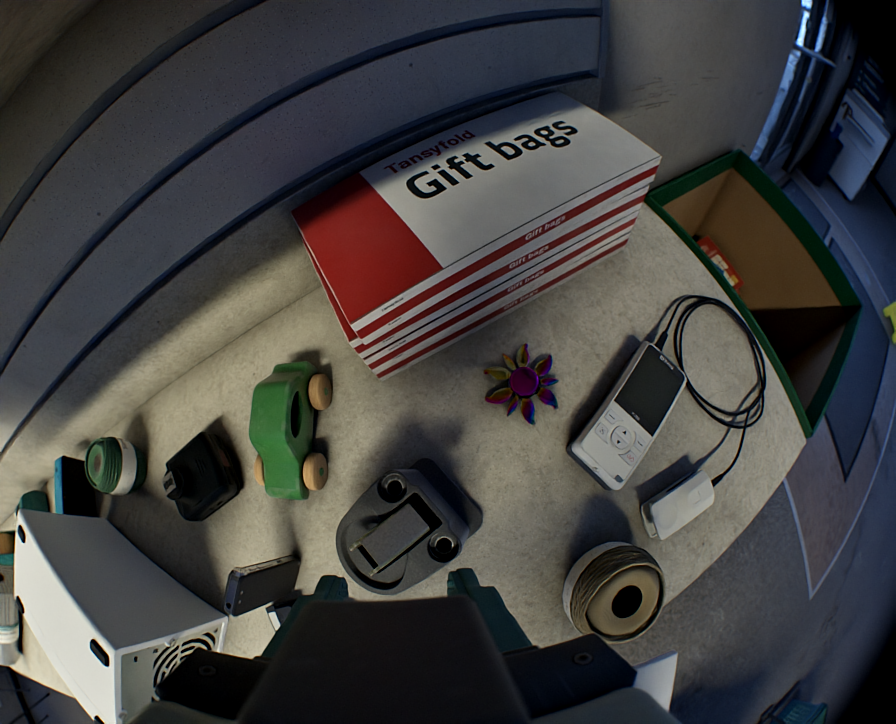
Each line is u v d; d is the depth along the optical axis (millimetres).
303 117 205
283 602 253
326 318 356
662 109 300
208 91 159
